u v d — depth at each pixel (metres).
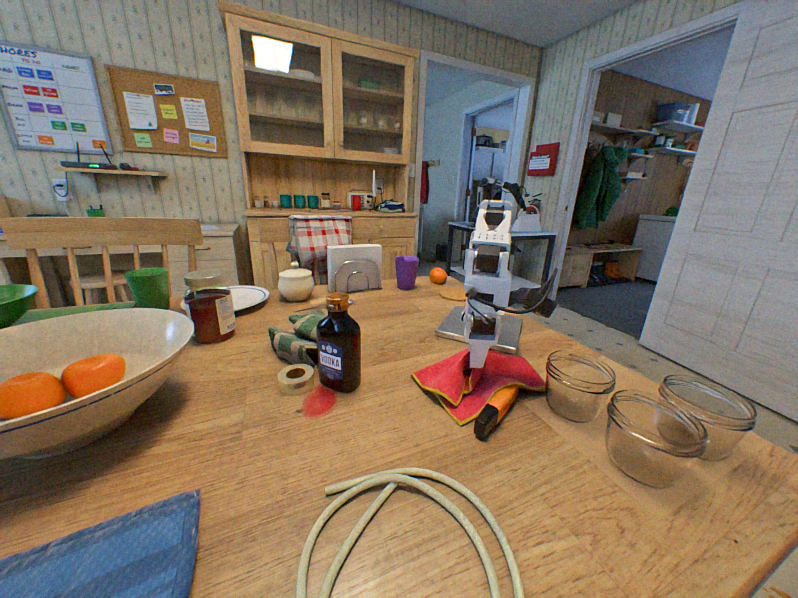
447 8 2.261
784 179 1.473
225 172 2.083
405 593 0.216
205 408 0.383
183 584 0.207
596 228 3.650
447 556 0.239
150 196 1.956
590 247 3.591
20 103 1.617
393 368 0.486
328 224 1.062
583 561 0.240
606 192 3.499
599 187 3.343
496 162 6.255
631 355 2.046
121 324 0.431
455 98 4.144
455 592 0.218
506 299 0.386
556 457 0.334
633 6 2.105
